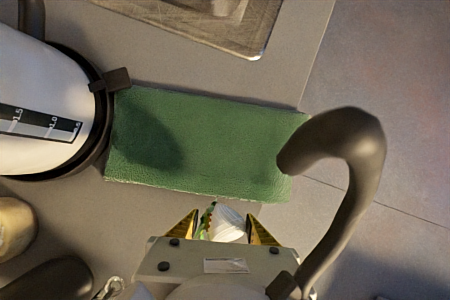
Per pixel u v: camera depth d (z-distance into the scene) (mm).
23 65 182
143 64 305
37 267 252
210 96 301
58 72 219
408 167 1228
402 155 1230
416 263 1202
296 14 314
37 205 292
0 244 248
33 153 213
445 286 1200
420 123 1242
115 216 294
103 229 293
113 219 294
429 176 1228
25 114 184
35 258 289
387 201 1215
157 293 104
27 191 293
